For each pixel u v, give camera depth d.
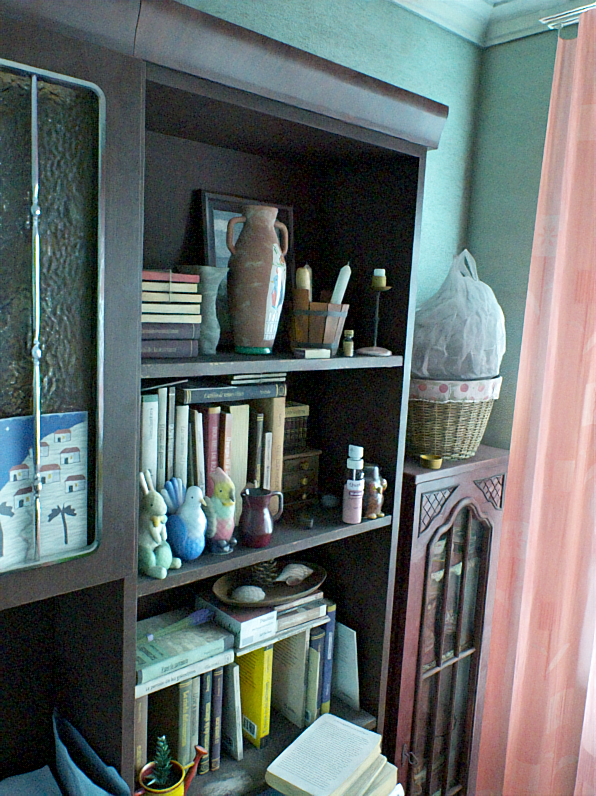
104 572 0.936
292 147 1.256
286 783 1.198
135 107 0.870
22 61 0.771
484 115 1.820
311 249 1.478
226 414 1.202
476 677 1.791
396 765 1.604
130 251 0.894
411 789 1.648
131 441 0.935
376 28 1.541
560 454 1.507
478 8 1.702
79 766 1.110
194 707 1.226
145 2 0.851
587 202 1.422
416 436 1.586
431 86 1.696
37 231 0.807
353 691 1.473
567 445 1.501
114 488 0.928
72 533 0.906
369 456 1.427
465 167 1.837
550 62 1.674
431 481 1.533
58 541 0.894
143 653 1.152
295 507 1.398
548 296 1.621
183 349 1.061
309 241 1.471
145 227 1.205
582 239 1.434
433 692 1.690
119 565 0.951
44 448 0.863
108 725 1.051
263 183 1.365
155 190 1.207
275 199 1.392
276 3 1.348
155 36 0.880
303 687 1.396
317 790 1.177
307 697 1.409
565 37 1.642
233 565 1.120
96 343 0.878
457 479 1.603
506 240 1.793
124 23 0.849
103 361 0.883
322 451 1.536
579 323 1.459
